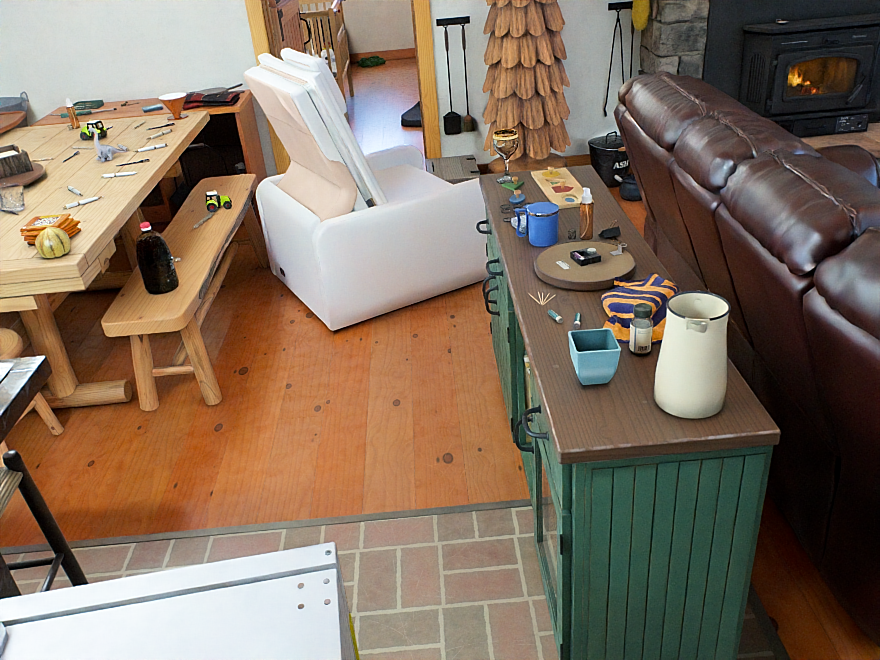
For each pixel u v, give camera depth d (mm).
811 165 1732
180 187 4672
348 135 3076
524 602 2029
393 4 8484
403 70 8209
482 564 2154
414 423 2750
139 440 2794
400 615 2025
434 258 3410
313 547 1082
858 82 4176
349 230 3152
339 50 6432
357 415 2821
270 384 3050
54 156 3382
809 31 4072
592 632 1637
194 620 987
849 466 1716
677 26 4171
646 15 4273
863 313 1353
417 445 2640
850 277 1398
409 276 3380
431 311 3470
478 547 2211
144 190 2927
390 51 8711
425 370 3048
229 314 3604
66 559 1821
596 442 1382
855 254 1414
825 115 4240
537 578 2096
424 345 3216
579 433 1408
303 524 2346
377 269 3283
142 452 2730
